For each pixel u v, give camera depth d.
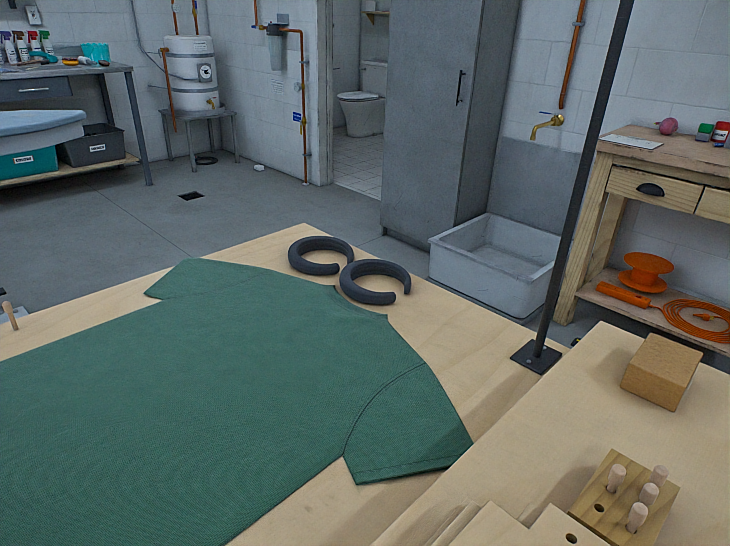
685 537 0.488
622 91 2.244
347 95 5.306
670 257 2.332
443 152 2.645
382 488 0.618
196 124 4.692
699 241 2.224
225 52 4.383
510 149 2.727
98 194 3.742
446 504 0.512
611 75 0.625
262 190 3.934
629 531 0.455
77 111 2.040
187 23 4.296
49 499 0.585
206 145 4.845
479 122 2.565
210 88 4.149
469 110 2.463
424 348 0.872
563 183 2.577
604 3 2.180
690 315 2.136
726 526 0.500
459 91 2.410
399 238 3.189
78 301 0.969
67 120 1.960
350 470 0.636
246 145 4.644
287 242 1.234
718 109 2.017
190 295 0.993
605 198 2.090
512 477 0.544
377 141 5.433
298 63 3.744
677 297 2.268
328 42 3.585
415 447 0.671
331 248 1.197
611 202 2.341
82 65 3.467
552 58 2.414
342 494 0.609
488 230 2.946
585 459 0.569
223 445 0.664
